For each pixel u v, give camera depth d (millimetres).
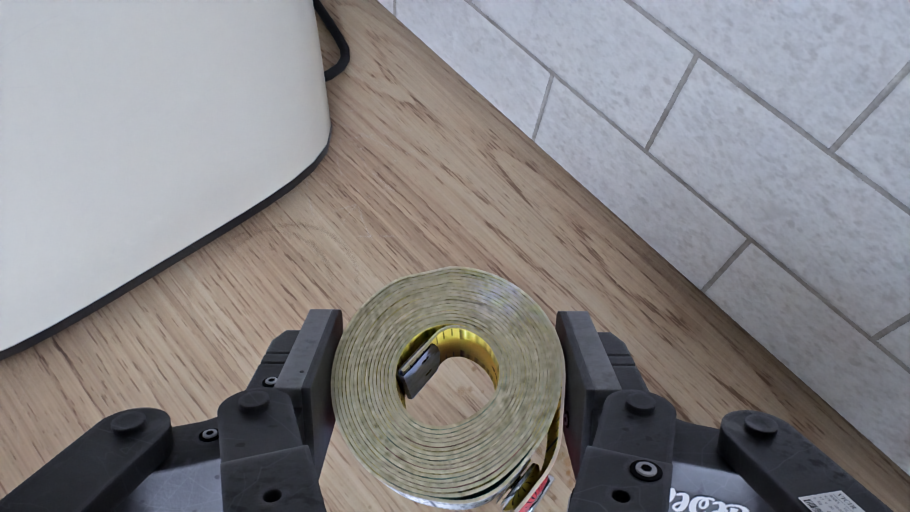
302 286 398
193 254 402
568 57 397
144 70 285
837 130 295
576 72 399
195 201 364
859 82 276
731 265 391
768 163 332
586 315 154
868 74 272
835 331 360
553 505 352
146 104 298
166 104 305
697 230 396
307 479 91
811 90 294
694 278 422
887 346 340
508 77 451
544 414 141
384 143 457
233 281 396
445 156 457
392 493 347
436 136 464
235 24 303
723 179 359
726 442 111
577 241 434
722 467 111
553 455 138
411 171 448
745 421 112
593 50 378
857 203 308
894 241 304
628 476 93
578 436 132
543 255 426
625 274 425
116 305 381
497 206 441
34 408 350
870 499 97
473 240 426
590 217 444
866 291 331
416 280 153
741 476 108
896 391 352
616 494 91
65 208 306
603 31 365
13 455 338
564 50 396
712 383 394
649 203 415
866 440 387
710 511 113
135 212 338
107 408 353
